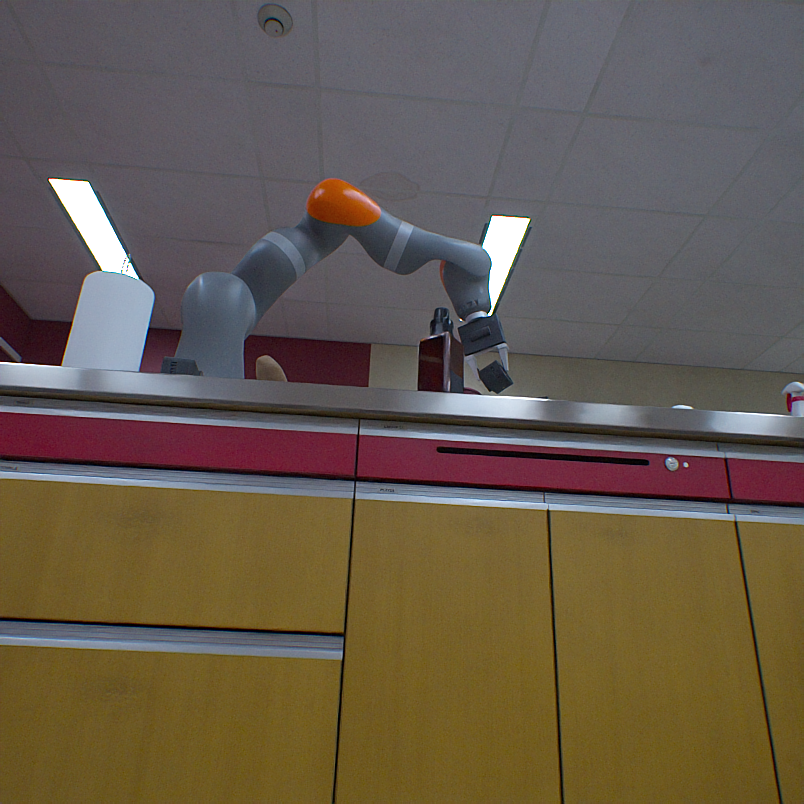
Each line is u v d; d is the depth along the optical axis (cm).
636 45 250.6
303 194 336.1
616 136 292.5
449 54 257.4
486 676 92.0
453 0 236.9
